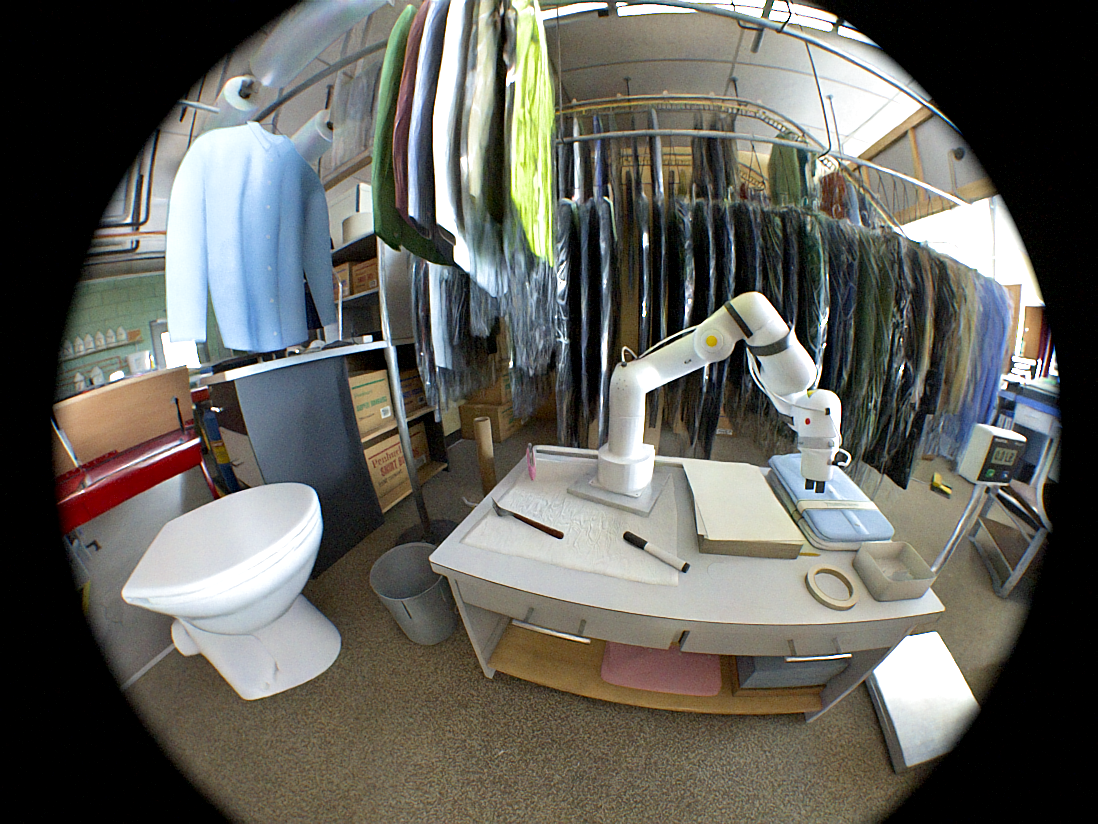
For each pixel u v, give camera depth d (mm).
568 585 430
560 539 535
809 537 453
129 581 205
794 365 390
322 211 713
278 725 386
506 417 2411
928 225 1238
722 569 431
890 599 270
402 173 324
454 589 526
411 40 205
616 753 471
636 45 856
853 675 349
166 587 246
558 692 641
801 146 623
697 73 1000
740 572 418
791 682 435
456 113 290
